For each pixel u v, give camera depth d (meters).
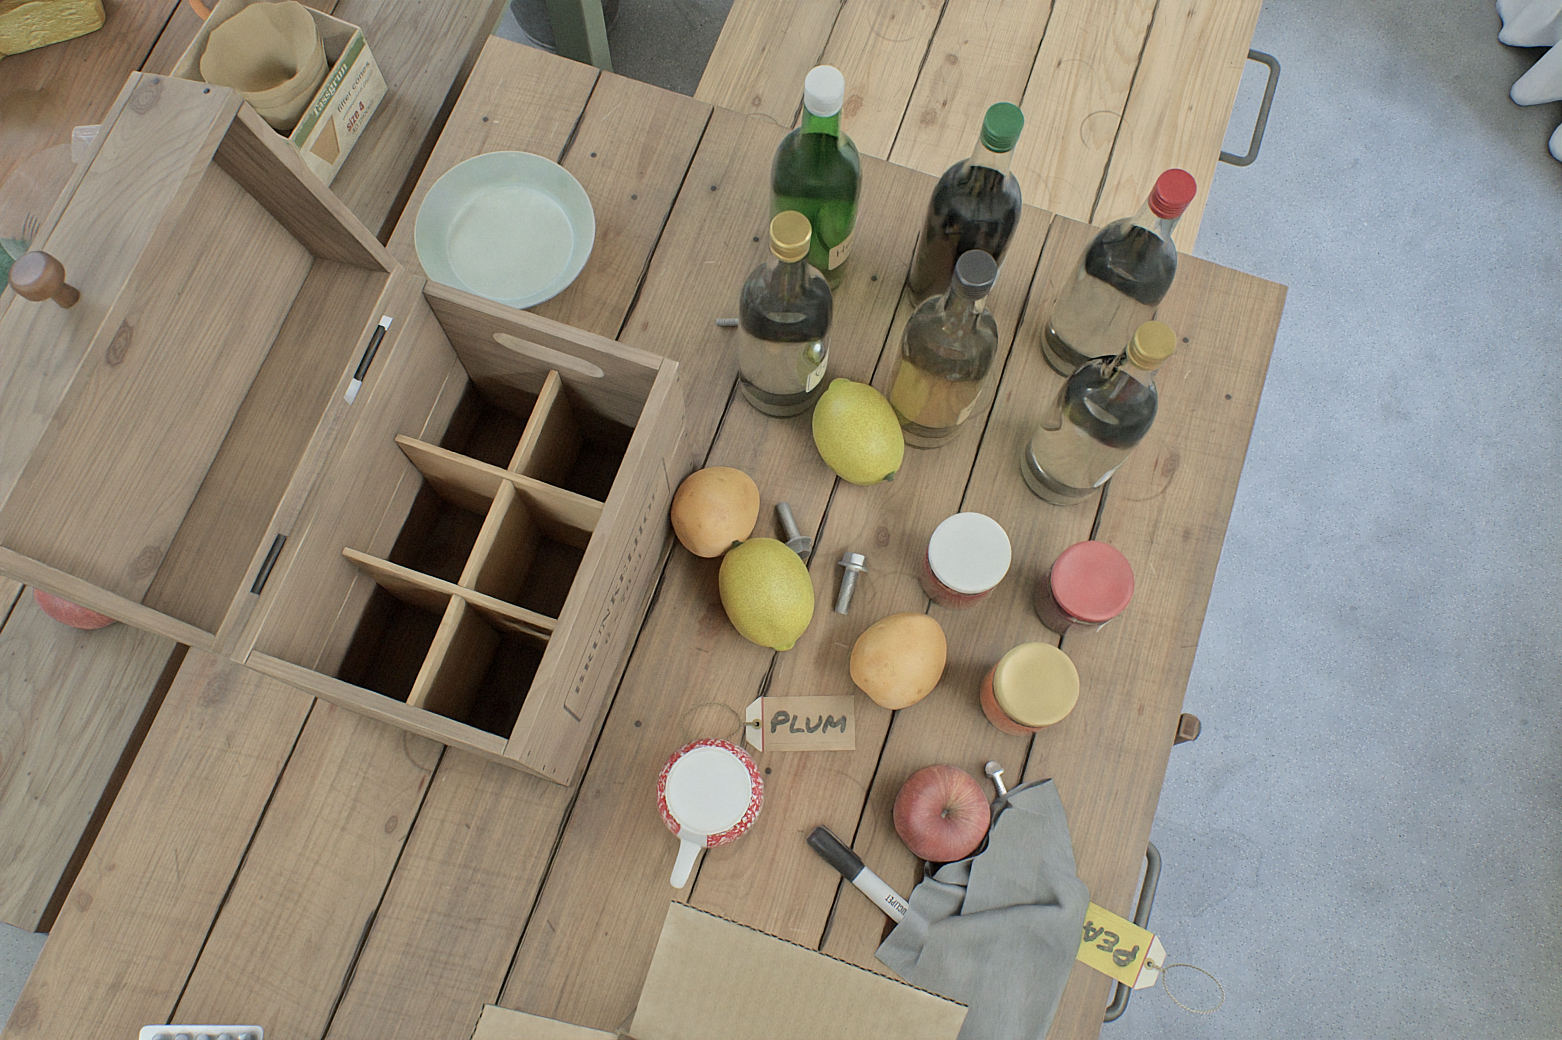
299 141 1.192
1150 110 1.604
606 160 1.224
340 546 0.923
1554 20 2.218
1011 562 1.124
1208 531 1.138
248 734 1.060
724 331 1.178
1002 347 1.182
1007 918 1.017
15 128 1.280
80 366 0.681
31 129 1.280
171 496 0.849
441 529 1.105
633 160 1.225
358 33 1.216
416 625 1.080
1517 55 2.319
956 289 0.904
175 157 0.721
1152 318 1.205
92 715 1.121
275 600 0.848
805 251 0.906
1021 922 1.015
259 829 1.039
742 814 0.964
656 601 1.103
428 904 1.027
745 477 1.088
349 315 0.895
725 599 1.052
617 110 1.240
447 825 1.045
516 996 1.009
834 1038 0.702
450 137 1.226
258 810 1.043
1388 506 2.063
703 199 1.216
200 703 1.066
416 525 1.063
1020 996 1.019
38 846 1.088
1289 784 1.931
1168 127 1.598
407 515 1.035
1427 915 1.883
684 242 1.202
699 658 1.091
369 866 1.033
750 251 1.202
